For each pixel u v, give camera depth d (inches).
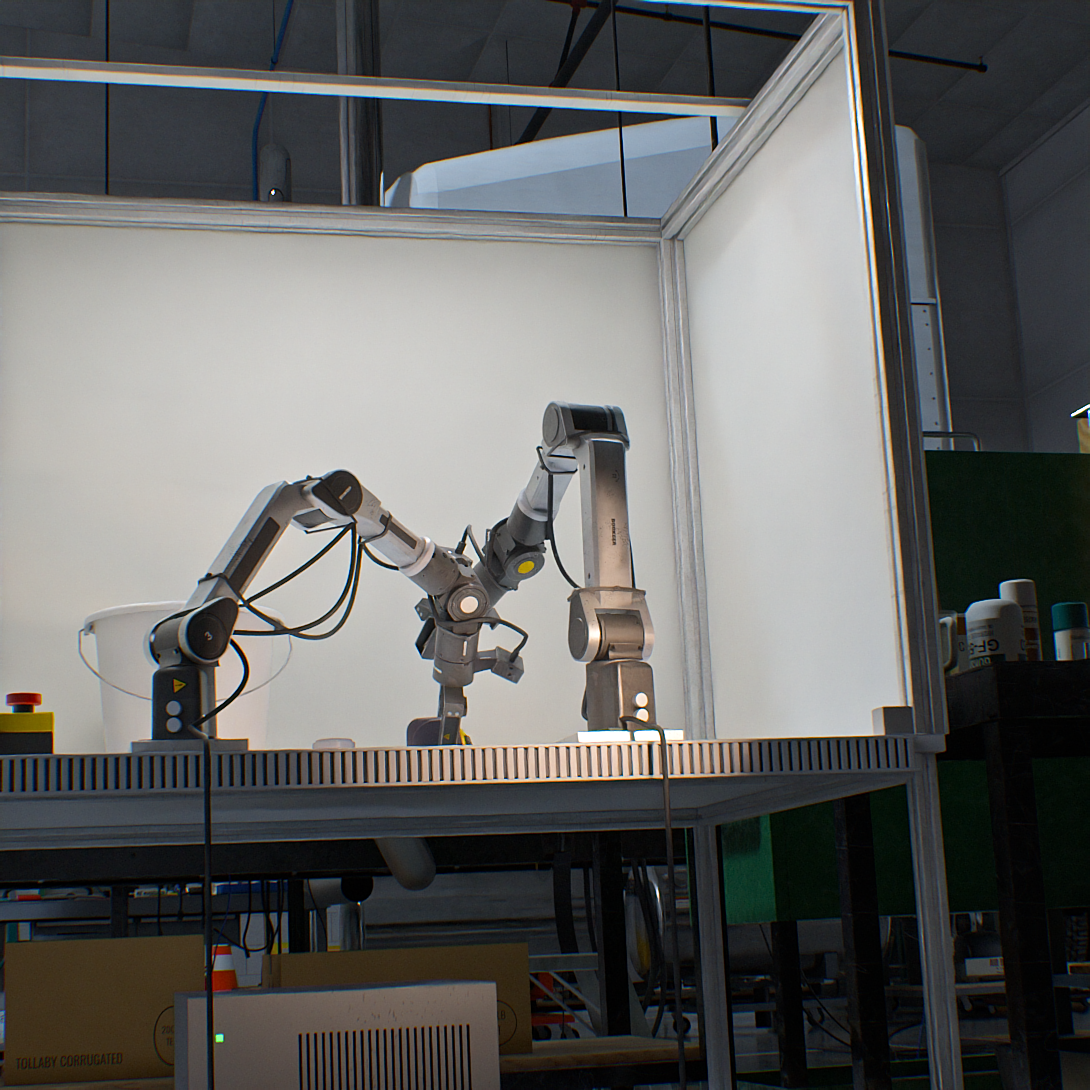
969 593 153.45
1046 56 572.83
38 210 125.72
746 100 118.55
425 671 126.71
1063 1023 168.87
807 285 112.55
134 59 584.02
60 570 122.70
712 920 126.21
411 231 131.80
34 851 256.16
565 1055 135.05
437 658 103.27
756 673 120.88
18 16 570.67
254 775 85.27
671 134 269.71
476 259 133.67
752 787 111.72
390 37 575.85
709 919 125.90
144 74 110.08
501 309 133.31
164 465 125.65
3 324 125.20
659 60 584.23
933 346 272.40
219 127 586.32
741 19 557.74
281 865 263.97
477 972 139.93
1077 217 605.90
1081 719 143.73
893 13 551.11
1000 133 624.97
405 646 126.76
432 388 130.96
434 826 123.36
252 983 535.51
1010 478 156.22
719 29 564.03
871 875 133.43
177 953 133.15
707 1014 125.29
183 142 582.39
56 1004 130.84
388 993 99.21
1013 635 124.07
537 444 131.82
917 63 580.15
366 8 260.19
